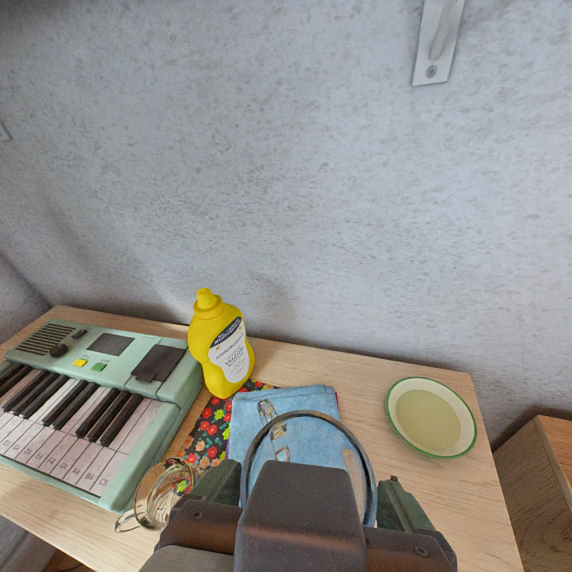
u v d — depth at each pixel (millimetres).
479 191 260
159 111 302
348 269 368
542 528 382
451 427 335
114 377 406
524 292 314
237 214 362
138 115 312
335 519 64
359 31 212
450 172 257
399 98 232
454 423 339
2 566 710
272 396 395
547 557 368
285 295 440
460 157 247
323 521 63
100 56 282
